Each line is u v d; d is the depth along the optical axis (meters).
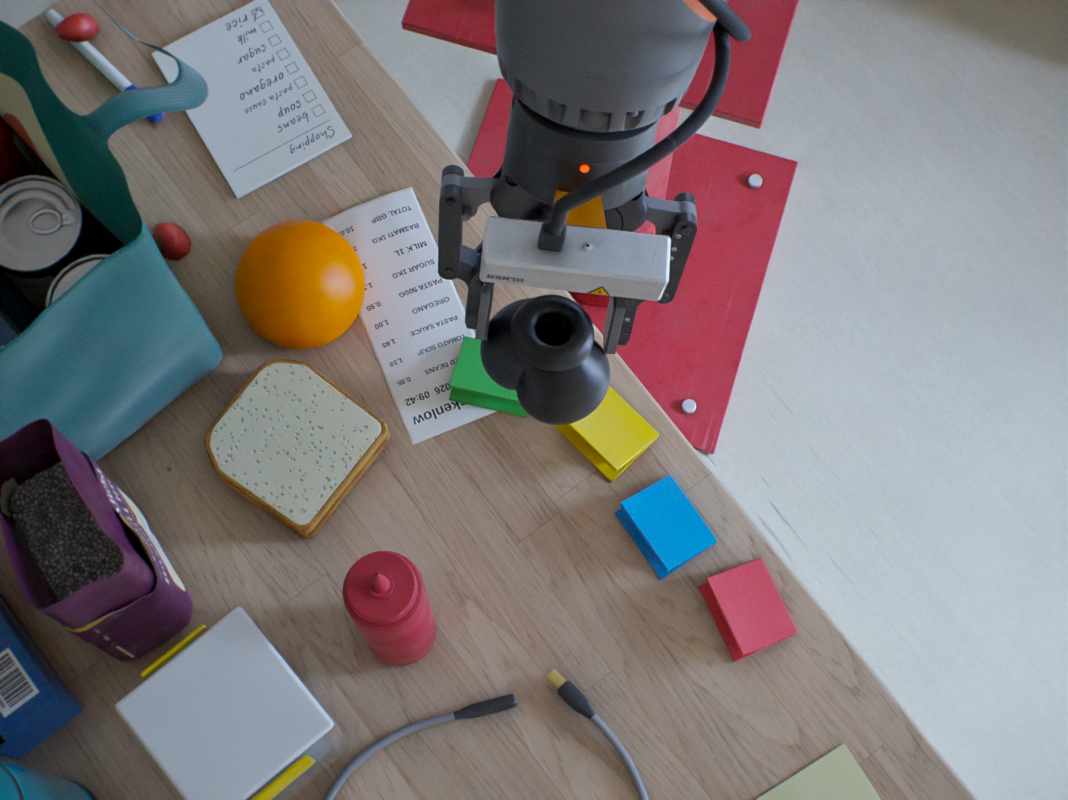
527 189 0.844
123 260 1.074
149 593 1.122
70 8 1.388
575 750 1.219
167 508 1.267
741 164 2.336
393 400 1.294
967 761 2.117
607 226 0.882
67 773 1.210
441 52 2.395
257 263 1.259
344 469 1.248
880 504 2.211
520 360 0.934
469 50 2.397
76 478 1.070
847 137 2.364
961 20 2.420
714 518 1.270
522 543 1.263
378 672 1.234
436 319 1.312
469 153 2.350
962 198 2.340
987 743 2.124
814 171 2.349
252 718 1.077
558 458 1.282
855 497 2.213
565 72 0.769
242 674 1.085
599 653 1.240
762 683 1.235
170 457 1.279
